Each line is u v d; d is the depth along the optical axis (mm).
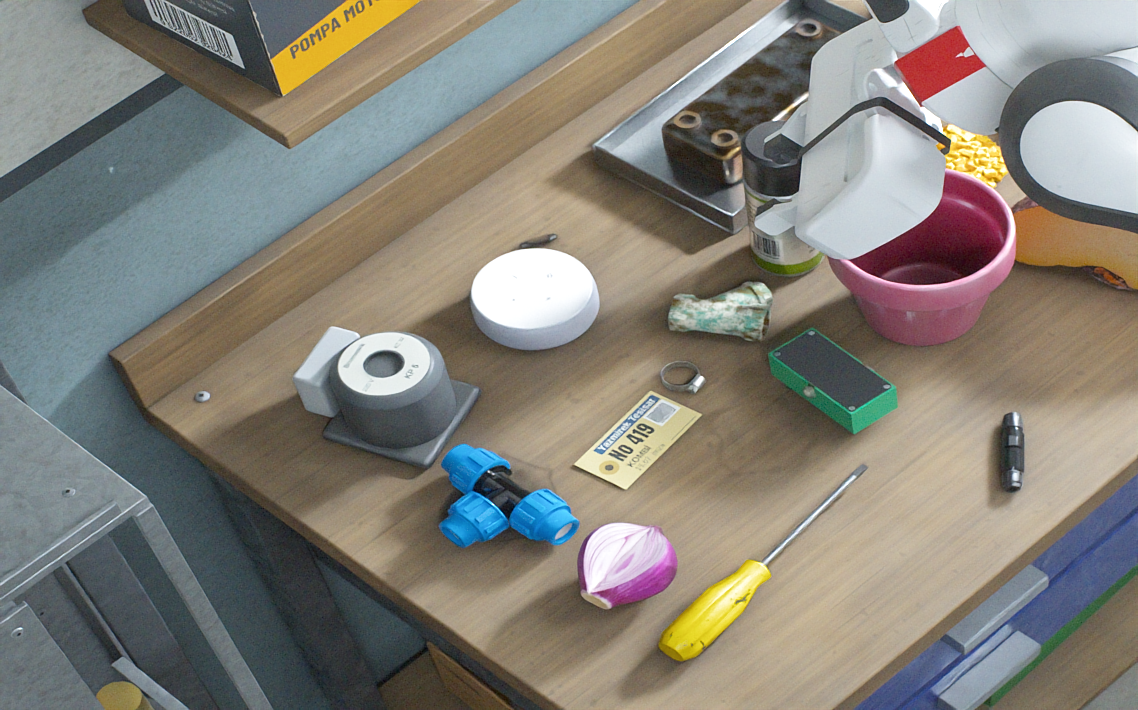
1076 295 2037
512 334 2027
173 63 1676
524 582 1917
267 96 1647
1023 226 2007
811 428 1980
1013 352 2007
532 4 2089
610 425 2001
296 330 2094
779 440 1976
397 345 1964
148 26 1702
